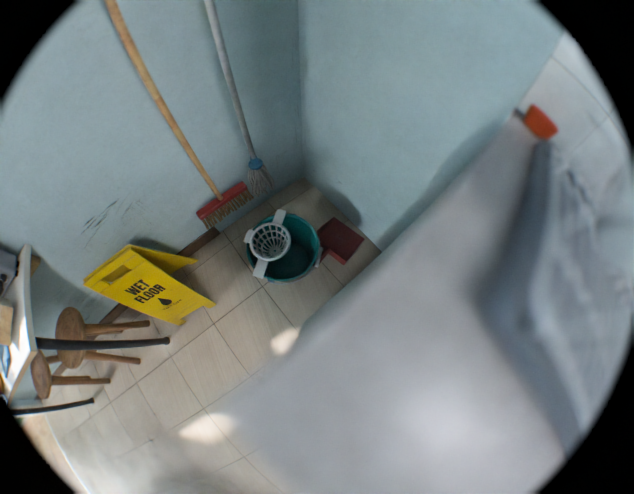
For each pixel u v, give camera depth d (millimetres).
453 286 99
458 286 99
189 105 487
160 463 574
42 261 370
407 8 229
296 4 379
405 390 79
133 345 622
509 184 133
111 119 343
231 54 434
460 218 116
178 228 854
